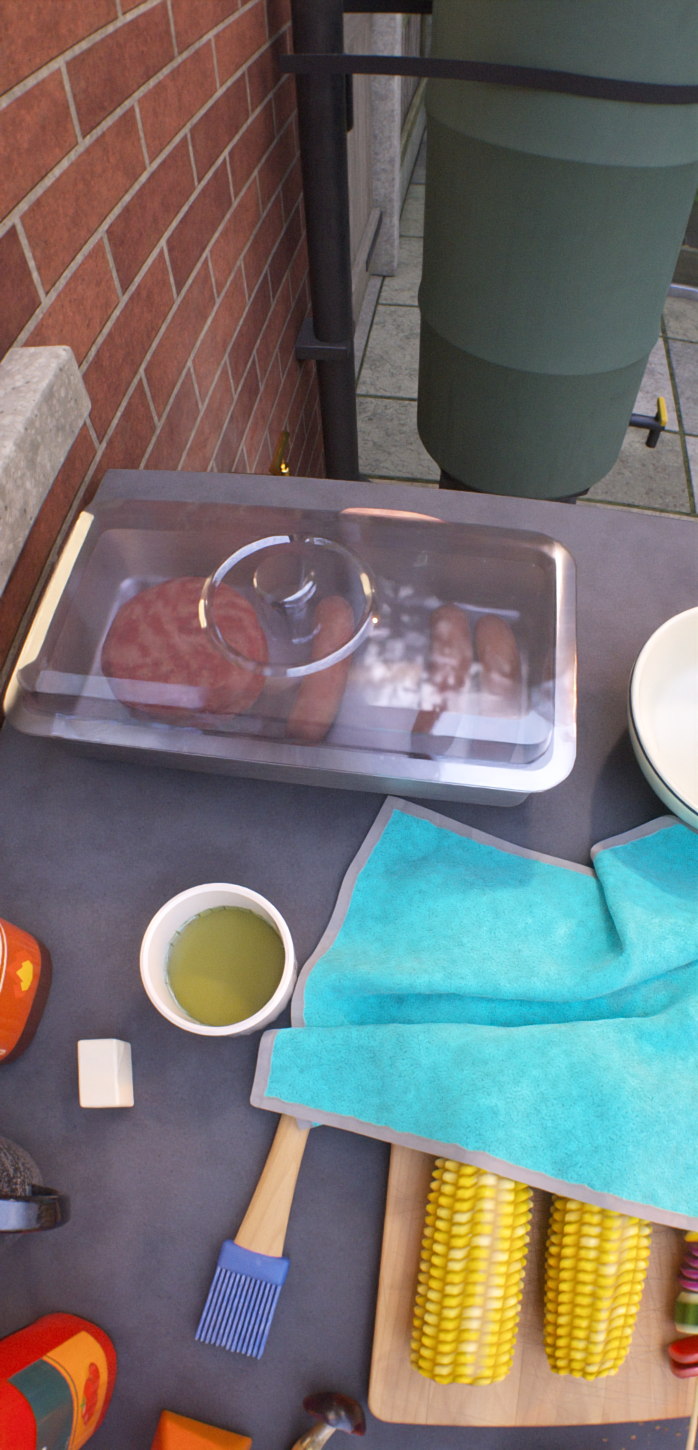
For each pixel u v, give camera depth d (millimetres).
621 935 389
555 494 1249
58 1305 337
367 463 1820
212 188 726
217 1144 382
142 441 691
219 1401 317
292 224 1077
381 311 2113
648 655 452
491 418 1121
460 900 419
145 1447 301
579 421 1108
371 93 1640
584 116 680
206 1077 398
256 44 732
